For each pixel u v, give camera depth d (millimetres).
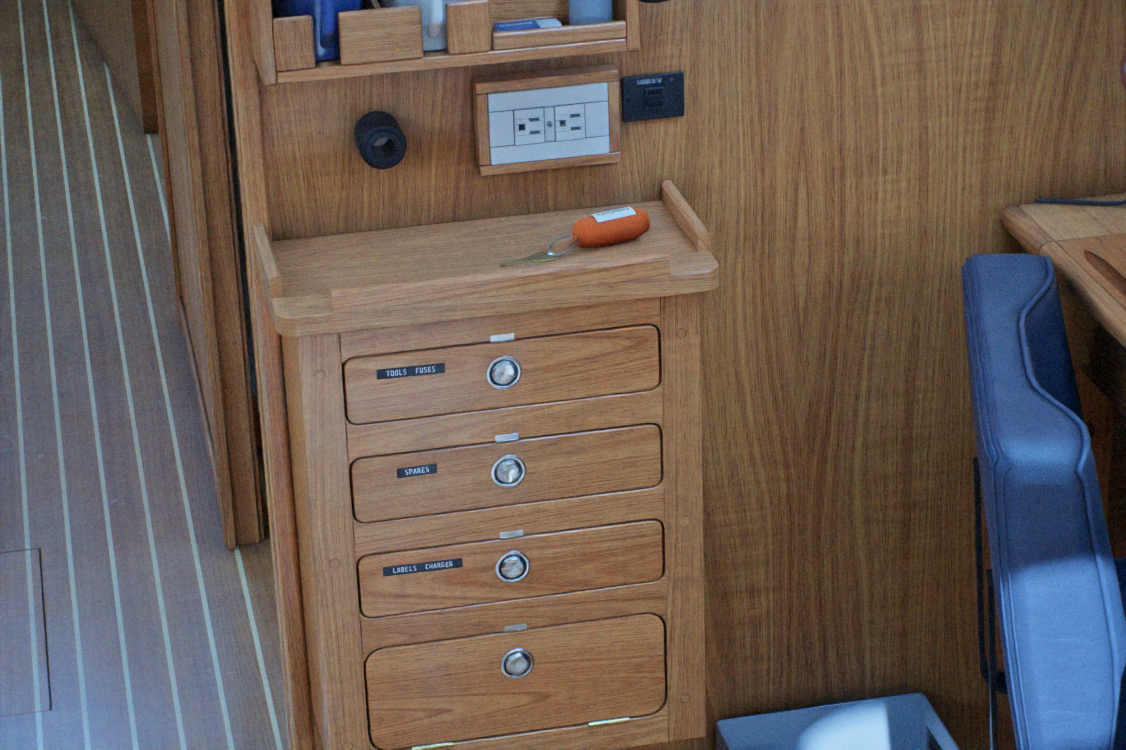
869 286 2702
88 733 3327
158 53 4269
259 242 2497
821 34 2584
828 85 2606
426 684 2576
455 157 2557
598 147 2558
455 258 2493
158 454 4045
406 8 2378
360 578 2515
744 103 2596
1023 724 2261
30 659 3498
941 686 2913
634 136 2586
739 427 2735
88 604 3627
